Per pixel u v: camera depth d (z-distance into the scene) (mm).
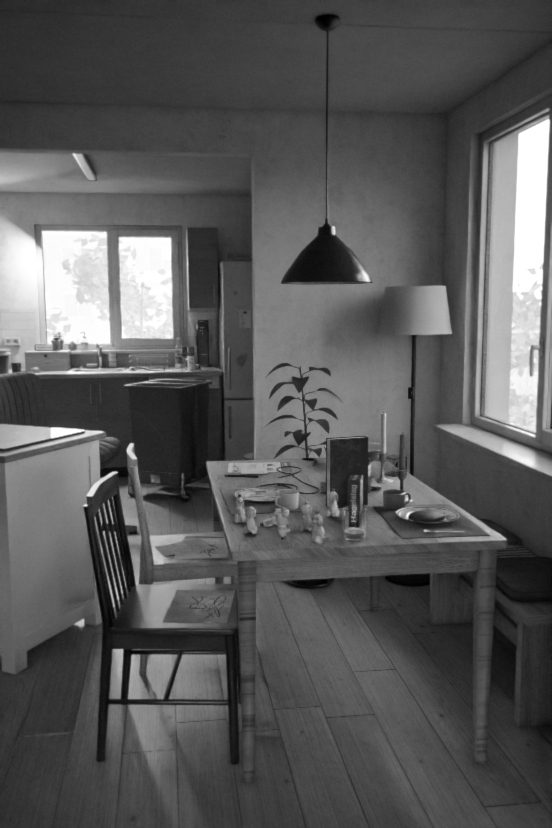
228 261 6656
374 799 2382
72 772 2531
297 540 2436
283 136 4149
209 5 2702
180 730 2774
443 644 3463
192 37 3018
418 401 4441
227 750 2647
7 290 7082
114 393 6752
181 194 7165
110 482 2769
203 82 3616
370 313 4337
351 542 2412
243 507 2830
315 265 2822
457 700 2973
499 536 2467
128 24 2878
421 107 4096
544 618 2625
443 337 4373
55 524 3395
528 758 2594
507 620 3144
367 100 3949
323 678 3153
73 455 3470
